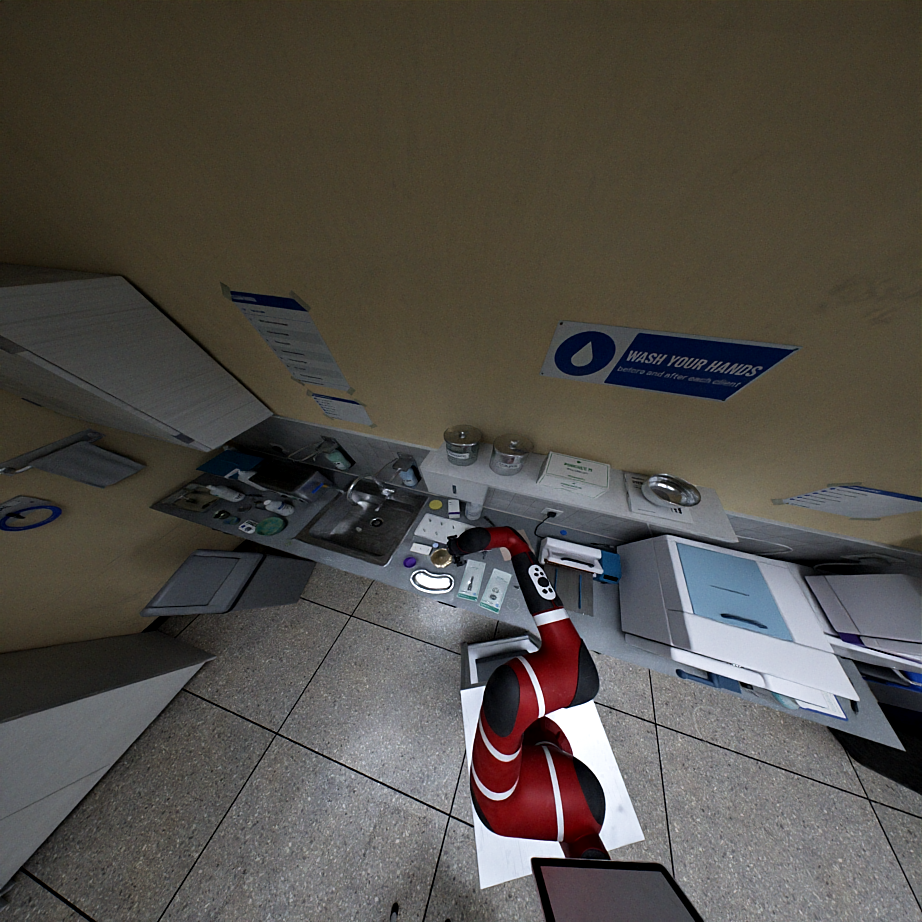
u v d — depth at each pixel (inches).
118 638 52.80
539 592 24.01
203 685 53.61
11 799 33.22
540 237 12.38
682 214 10.51
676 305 13.34
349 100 10.21
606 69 8.21
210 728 49.20
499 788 17.84
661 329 14.55
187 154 13.26
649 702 54.03
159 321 24.78
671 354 15.58
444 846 40.77
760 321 12.98
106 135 13.48
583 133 9.41
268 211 14.62
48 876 37.84
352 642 59.90
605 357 16.91
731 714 53.11
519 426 26.21
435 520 50.44
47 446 37.41
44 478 38.40
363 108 10.30
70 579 44.64
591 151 9.72
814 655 25.76
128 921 35.66
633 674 57.34
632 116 8.83
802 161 8.72
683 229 10.87
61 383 22.46
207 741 47.98
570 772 20.79
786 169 8.94
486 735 17.81
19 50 11.50
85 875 37.99
